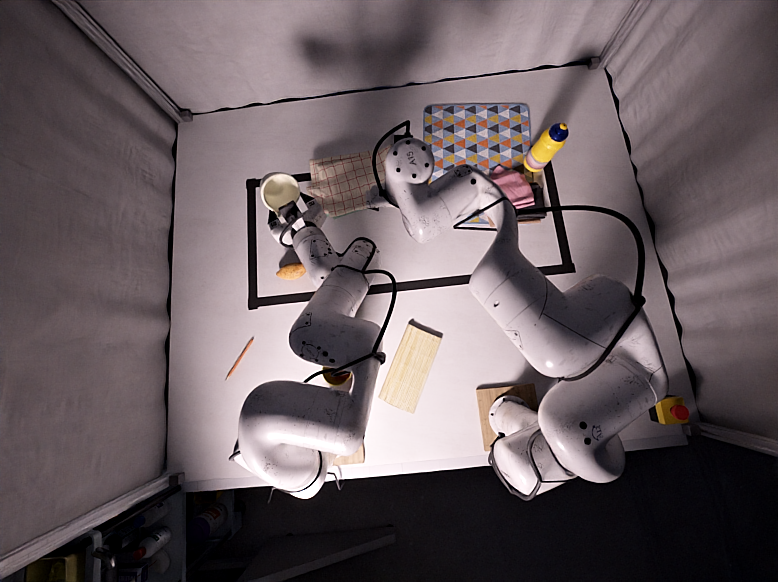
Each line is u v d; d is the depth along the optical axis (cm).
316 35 93.4
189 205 109.2
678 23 83.0
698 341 87.0
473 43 100.7
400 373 94.4
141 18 83.1
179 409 96.4
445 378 94.2
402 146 44.7
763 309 70.6
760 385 73.3
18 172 65.0
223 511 144.4
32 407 62.8
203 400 96.5
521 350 37.4
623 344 37.8
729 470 154.4
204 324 101.0
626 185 102.6
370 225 104.4
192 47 92.1
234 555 158.6
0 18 63.5
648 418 89.3
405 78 111.4
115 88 90.9
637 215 100.5
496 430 88.8
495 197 43.3
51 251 69.3
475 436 90.8
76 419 70.8
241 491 164.1
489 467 160.4
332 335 44.6
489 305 39.2
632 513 153.2
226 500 148.0
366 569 154.6
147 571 113.8
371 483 161.8
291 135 112.3
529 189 101.1
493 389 91.9
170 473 93.0
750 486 152.6
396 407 93.1
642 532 151.4
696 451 156.8
